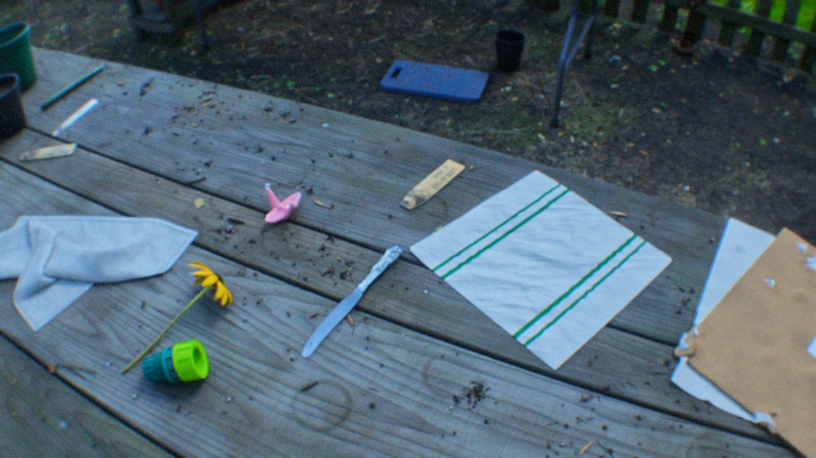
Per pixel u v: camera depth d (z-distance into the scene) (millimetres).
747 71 2629
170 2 2677
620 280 657
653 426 527
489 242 703
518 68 2574
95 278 656
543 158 2123
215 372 579
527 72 2554
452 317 628
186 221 736
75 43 2969
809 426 502
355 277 669
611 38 2810
